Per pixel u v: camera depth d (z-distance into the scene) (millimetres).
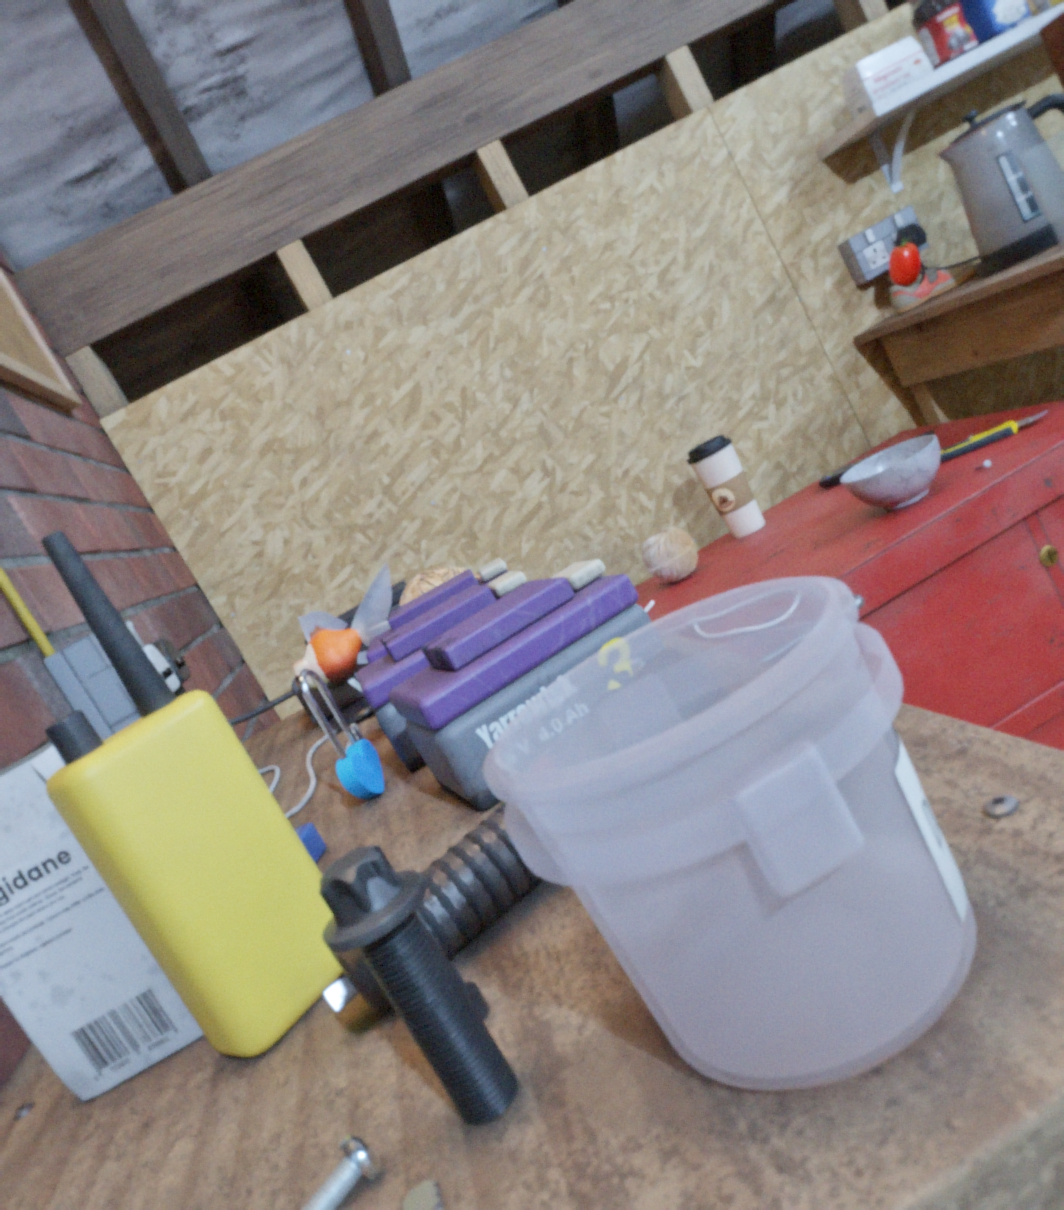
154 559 1427
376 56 1700
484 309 1723
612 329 1768
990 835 232
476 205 2092
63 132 1610
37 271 1595
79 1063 355
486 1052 230
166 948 314
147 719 324
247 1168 263
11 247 1701
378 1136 246
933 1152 162
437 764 456
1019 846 223
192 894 313
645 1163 192
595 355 1765
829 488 1643
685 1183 182
